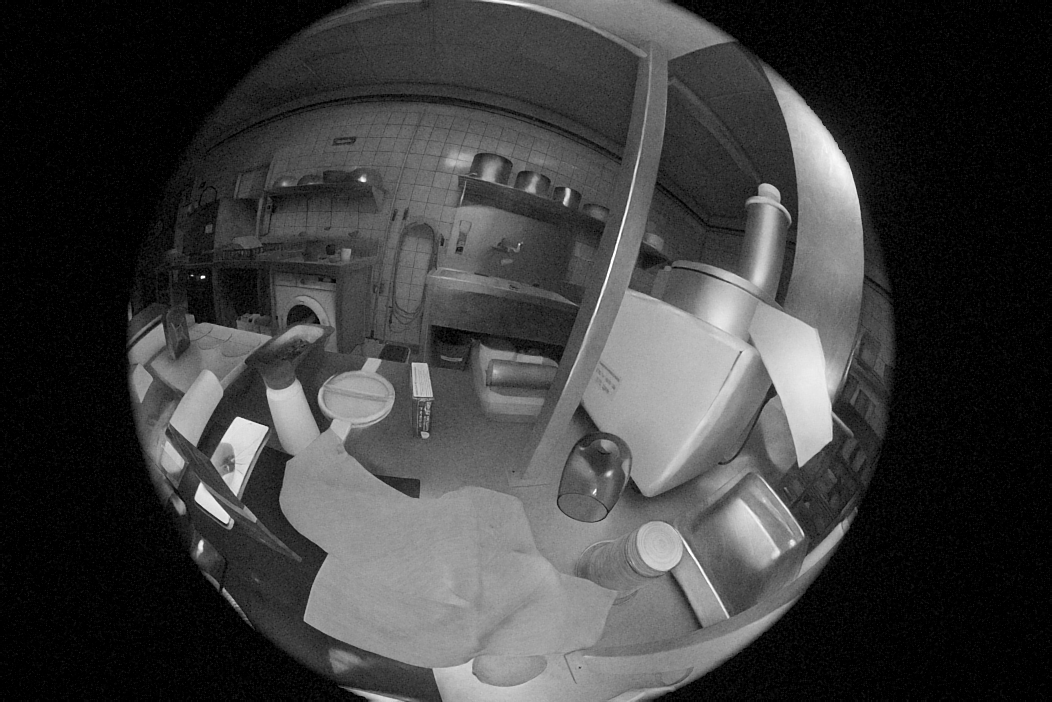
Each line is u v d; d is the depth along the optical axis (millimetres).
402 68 779
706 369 204
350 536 128
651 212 2079
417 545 142
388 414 309
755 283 194
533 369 385
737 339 175
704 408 198
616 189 159
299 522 110
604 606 112
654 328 290
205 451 85
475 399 405
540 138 1571
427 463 255
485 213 1808
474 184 1536
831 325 140
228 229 761
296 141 946
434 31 384
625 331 348
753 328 180
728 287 197
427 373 311
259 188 1009
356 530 137
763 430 289
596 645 69
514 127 1488
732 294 194
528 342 2476
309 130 945
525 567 147
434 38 465
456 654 50
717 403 184
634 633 74
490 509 218
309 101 720
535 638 70
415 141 1380
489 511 216
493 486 251
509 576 141
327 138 1084
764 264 177
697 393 211
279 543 67
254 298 1416
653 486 237
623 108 1068
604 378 381
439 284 1362
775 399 257
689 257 2434
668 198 2030
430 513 177
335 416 250
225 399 168
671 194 1964
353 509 156
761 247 175
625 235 158
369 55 470
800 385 109
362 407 297
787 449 212
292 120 767
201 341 186
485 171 1391
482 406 361
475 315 1504
